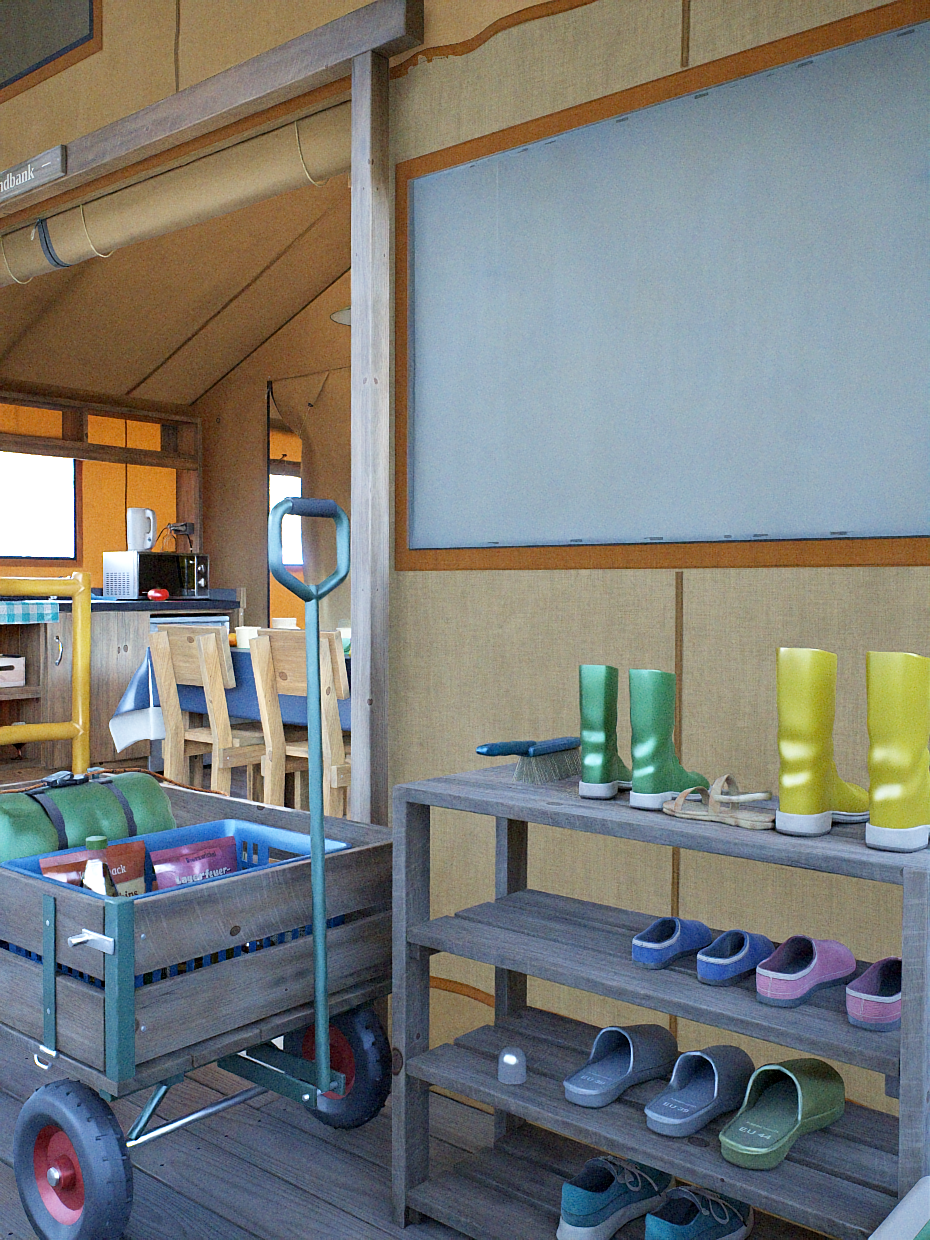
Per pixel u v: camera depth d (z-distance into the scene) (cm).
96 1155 164.1
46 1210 173.4
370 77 222.8
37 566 624.3
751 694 182.6
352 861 191.1
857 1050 132.2
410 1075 179.6
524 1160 192.1
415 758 231.2
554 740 187.1
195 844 207.7
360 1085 205.8
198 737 429.3
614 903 199.9
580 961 162.7
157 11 282.2
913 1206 113.2
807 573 176.3
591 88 200.0
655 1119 154.4
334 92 241.2
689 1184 182.4
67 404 602.9
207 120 257.1
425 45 222.9
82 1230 164.7
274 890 178.2
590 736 166.9
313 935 175.7
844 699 173.6
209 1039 172.0
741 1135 149.3
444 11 221.1
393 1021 180.4
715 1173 144.8
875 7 167.5
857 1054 132.2
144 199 290.2
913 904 127.5
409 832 178.7
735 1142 146.5
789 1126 152.1
